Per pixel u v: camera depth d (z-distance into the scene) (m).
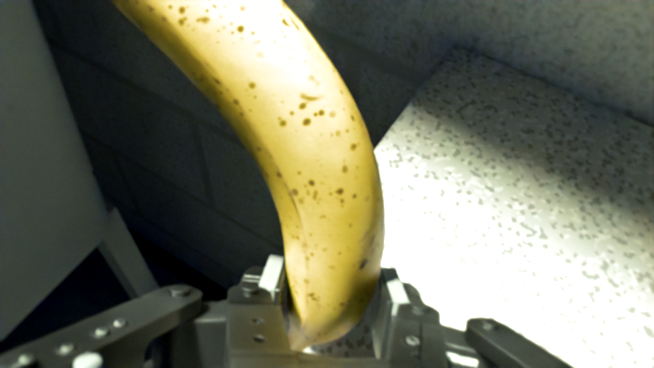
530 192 0.287
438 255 0.261
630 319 0.248
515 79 0.338
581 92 0.337
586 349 0.238
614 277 0.260
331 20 0.408
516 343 0.135
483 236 0.269
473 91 0.329
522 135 0.310
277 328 0.116
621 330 0.244
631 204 0.286
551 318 0.245
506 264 0.260
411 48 0.385
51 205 0.478
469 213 0.276
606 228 0.276
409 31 0.376
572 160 0.302
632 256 0.267
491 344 0.134
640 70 0.307
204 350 0.141
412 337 0.118
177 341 0.138
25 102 0.395
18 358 0.099
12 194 0.430
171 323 0.131
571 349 0.237
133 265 0.681
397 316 0.144
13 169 0.418
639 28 0.291
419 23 0.366
